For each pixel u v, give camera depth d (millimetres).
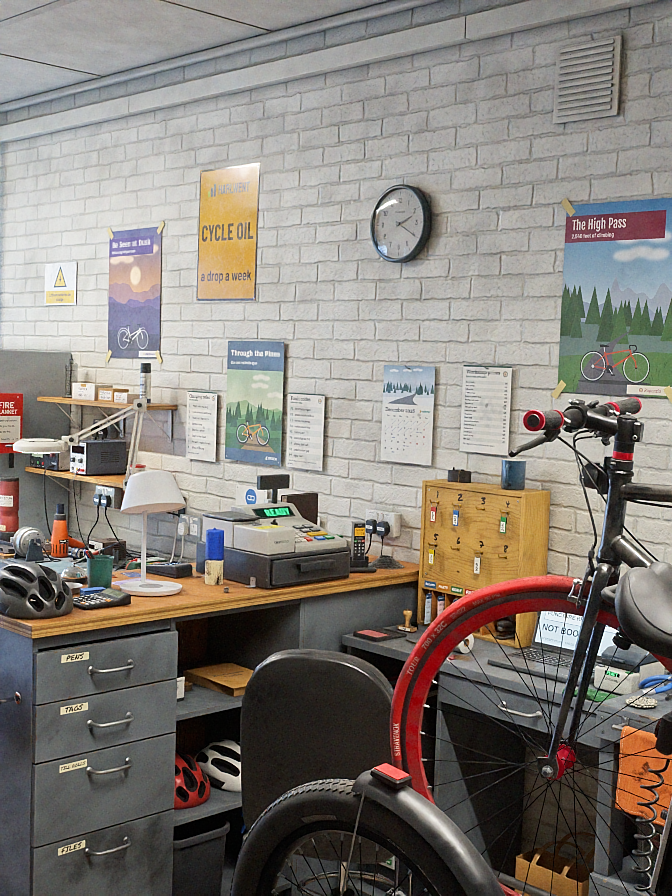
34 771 3218
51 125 5986
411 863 1624
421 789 2344
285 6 4455
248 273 4993
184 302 5322
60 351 6078
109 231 5724
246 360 4998
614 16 3708
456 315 4195
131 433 5645
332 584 3919
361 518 4556
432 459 4289
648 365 3646
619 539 2109
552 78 3881
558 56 3842
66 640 3277
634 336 3679
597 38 3755
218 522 3932
